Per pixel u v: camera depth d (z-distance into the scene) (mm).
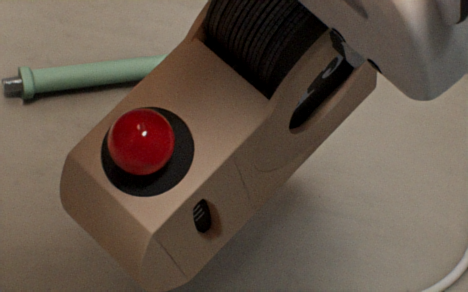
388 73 403
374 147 733
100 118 710
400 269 668
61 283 621
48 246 636
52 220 649
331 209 691
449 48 377
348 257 668
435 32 365
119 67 718
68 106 713
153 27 777
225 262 650
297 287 646
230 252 655
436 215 702
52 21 764
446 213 705
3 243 633
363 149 731
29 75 696
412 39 362
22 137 688
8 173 667
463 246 688
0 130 689
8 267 622
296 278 650
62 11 772
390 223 691
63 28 761
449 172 729
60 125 700
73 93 721
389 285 658
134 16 781
